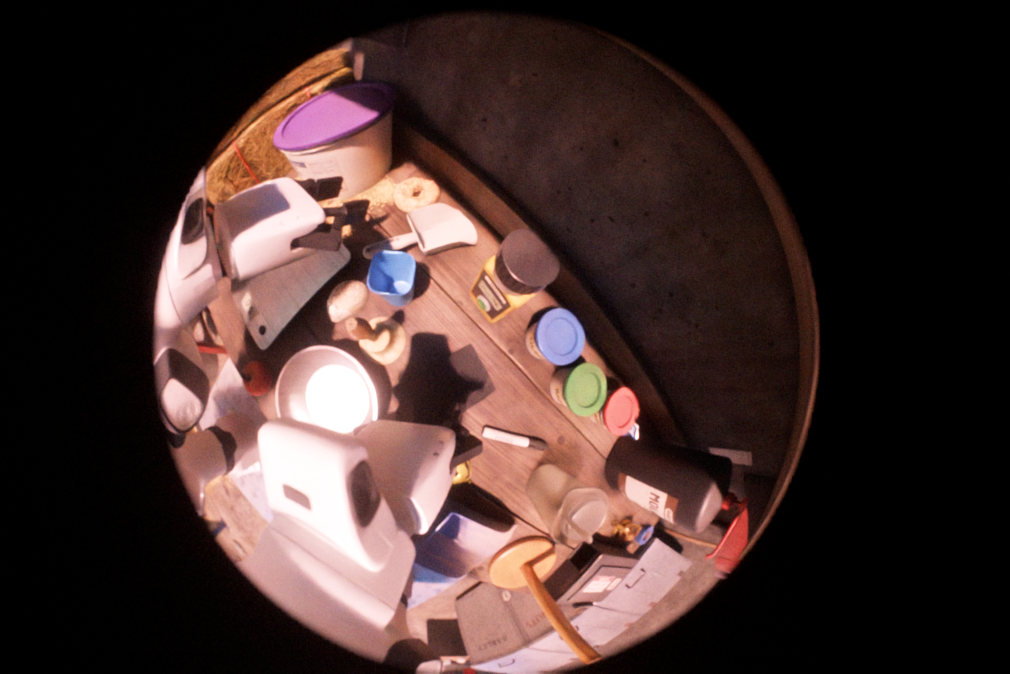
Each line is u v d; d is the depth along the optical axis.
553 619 0.196
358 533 0.069
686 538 0.687
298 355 0.270
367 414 0.332
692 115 0.074
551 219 0.339
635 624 0.415
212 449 0.202
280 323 0.298
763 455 0.205
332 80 0.186
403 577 0.079
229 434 0.279
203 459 0.158
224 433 0.264
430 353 0.380
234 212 0.089
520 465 0.403
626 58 0.061
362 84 0.208
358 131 0.221
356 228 0.362
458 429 0.230
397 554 0.084
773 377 0.156
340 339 0.343
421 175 0.402
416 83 0.228
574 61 0.102
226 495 0.685
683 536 0.716
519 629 0.594
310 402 0.315
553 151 0.235
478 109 0.237
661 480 0.301
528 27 0.070
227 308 0.274
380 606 0.052
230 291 0.265
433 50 0.146
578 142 0.201
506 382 0.410
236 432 0.307
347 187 0.328
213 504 0.570
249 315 0.279
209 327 0.810
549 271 0.228
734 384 0.241
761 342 0.163
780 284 0.100
